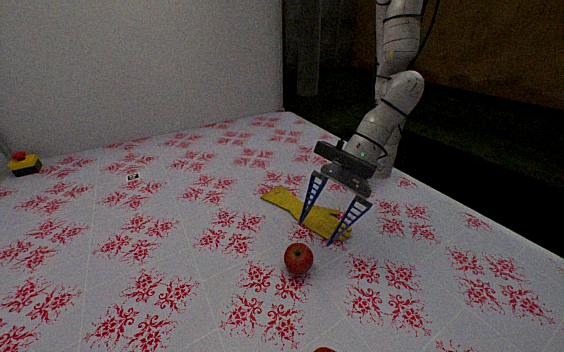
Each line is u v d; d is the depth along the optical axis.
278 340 0.450
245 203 0.778
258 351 0.435
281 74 1.411
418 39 0.477
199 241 0.648
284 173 0.923
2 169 0.912
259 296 0.520
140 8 0.967
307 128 1.287
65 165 0.986
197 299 0.516
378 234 0.664
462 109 3.911
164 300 0.515
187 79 1.179
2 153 0.943
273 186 0.854
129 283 0.548
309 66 4.341
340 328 0.466
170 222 0.709
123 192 0.832
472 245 0.630
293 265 0.529
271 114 1.473
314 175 0.567
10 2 0.794
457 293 0.522
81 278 0.559
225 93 1.309
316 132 1.242
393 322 0.474
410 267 0.577
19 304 0.510
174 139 1.185
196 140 1.174
